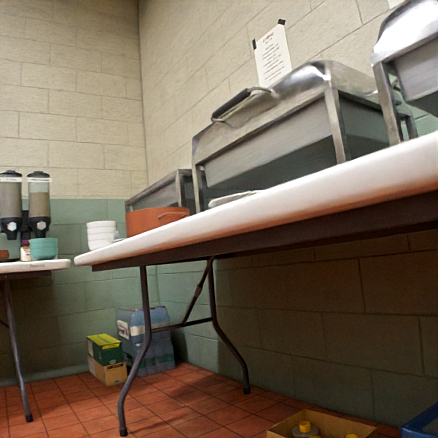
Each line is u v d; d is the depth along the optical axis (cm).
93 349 209.9
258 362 169.6
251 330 173.8
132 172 270.1
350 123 73.4
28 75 235.0
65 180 240.1
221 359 196.7
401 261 108.9
